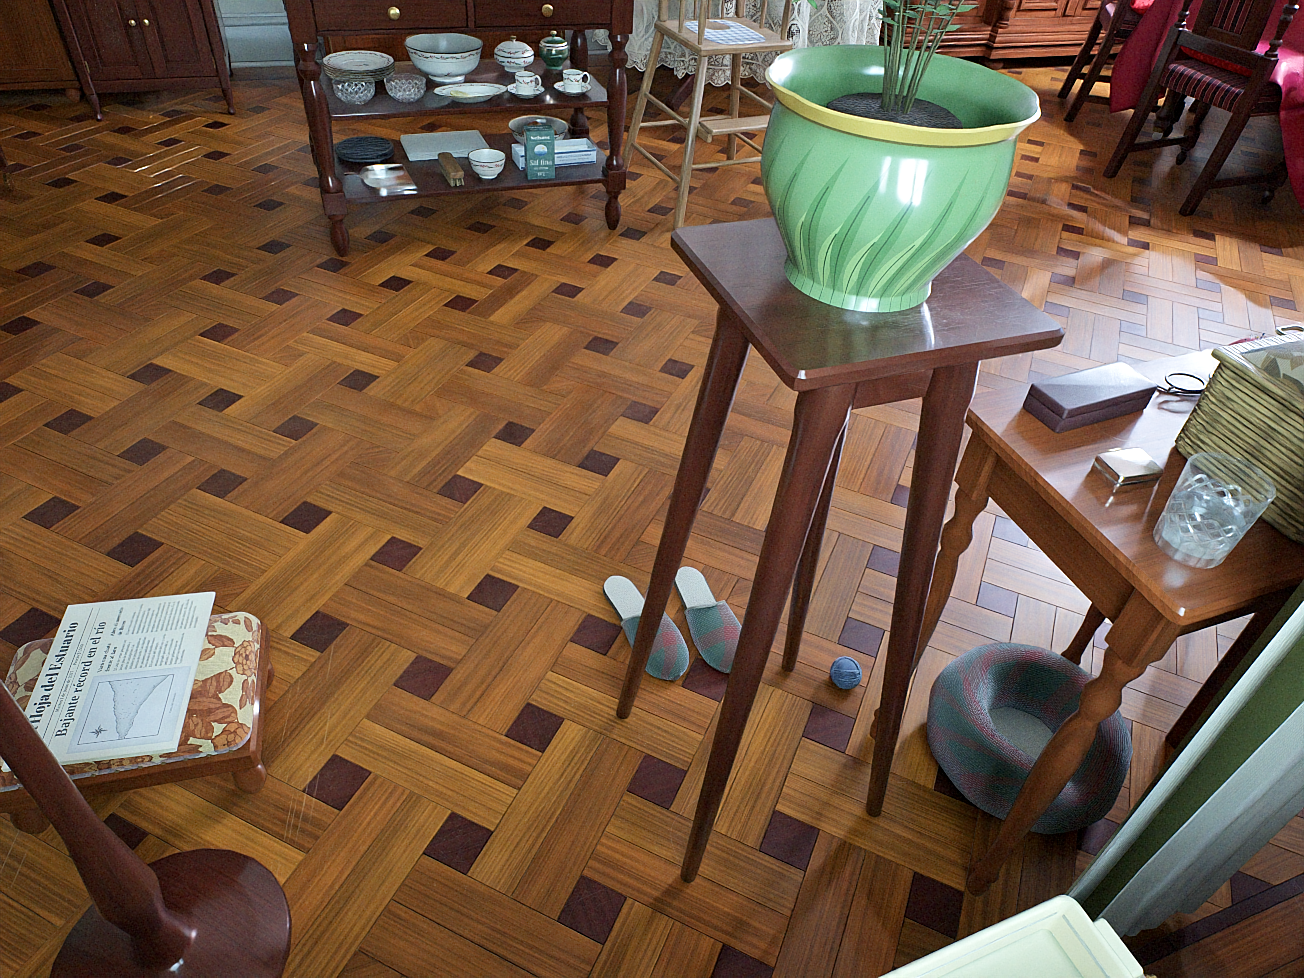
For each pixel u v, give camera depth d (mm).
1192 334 2719
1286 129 3231
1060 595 1829
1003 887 1349
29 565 1707
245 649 1377
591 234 2973
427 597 1712
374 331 2425
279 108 3684
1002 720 1539
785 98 744
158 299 2478
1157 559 899
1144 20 3846
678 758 1481
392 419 2132
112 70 3353
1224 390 969
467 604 1706
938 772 1493
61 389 2135
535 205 3120
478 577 1761
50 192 2946
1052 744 1092
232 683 1323
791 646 1566
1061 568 1034
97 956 1153
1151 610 908
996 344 817
